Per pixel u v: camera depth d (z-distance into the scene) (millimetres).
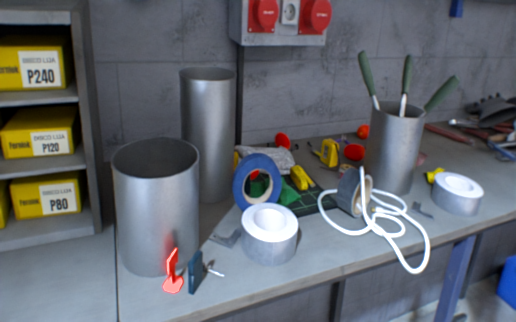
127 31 971
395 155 960
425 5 1383
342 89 1340
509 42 1672
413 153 965
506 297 2128
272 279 681
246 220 747
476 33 1556
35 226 733
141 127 1067
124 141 1059
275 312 1563
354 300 1776
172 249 660
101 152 967
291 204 912
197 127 833
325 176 1069
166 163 773
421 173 1135
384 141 965
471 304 2109
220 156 867
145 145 746
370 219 860
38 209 751
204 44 1069
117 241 746
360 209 890
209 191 885
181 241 669
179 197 638
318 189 990
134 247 648
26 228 725
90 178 718
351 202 846
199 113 821
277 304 1553
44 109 803
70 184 759
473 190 937
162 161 771
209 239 770
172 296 629
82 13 675
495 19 1581
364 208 835
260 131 1245
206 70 934
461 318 1968
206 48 1075
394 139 949
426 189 1044
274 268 708
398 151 955
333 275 728
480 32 1565
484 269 2271
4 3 665
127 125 1048
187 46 1050
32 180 740
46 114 777
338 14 1232
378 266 831
